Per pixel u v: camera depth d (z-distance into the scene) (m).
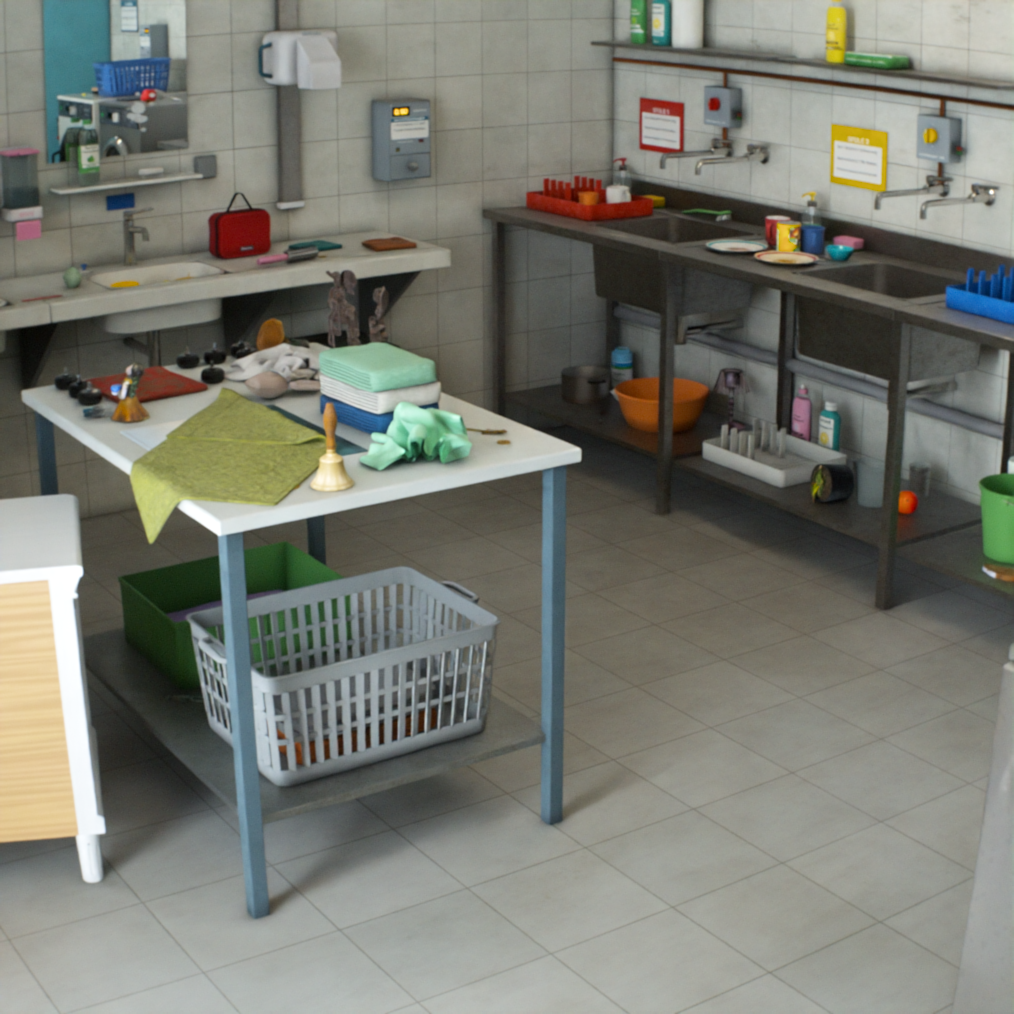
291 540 5.464
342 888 3.451
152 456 3.383
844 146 5.433
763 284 4.999
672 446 5.780
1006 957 2.450
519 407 6.574
